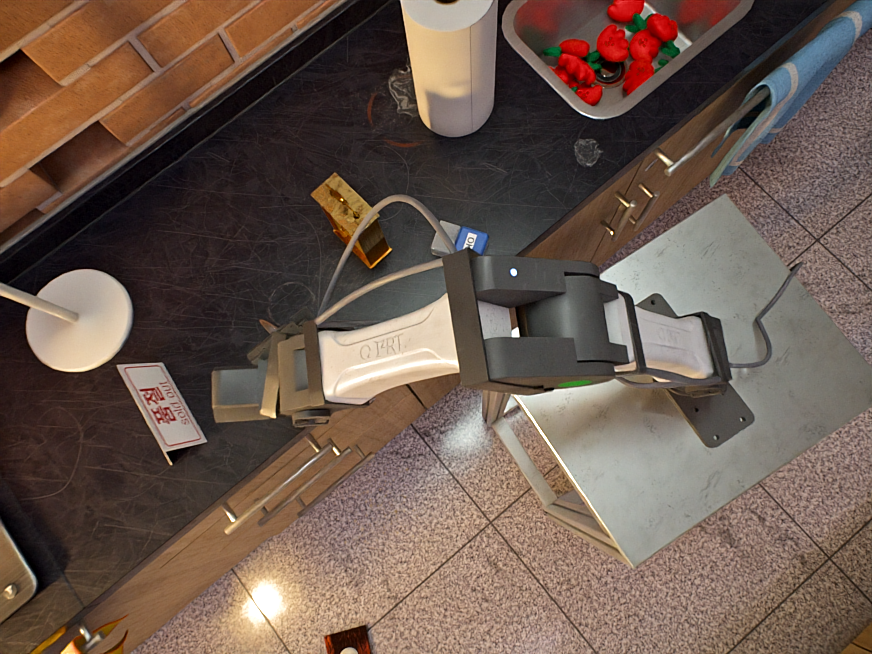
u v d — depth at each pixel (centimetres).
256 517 122.5
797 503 164.4
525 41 105.0
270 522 138.0
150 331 88.9
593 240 133.4
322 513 170.0
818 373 79.1
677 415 78.9
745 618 159.1
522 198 90.3
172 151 92.4
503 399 120.7
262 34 88.8
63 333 88.3
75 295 89.5
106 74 77.6
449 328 46.0
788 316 80.9
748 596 160.2
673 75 93.3
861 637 147.6
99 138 89.3
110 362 88.2
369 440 141.3
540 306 48.0
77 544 83.0
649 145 91.1
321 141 94.0
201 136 93.9
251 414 63.5
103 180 89.4
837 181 182.8
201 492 83.6
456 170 91.8
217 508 95.7
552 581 163.3
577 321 46.7
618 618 160.6
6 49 67.9
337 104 95.2
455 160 92.2
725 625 159.0
